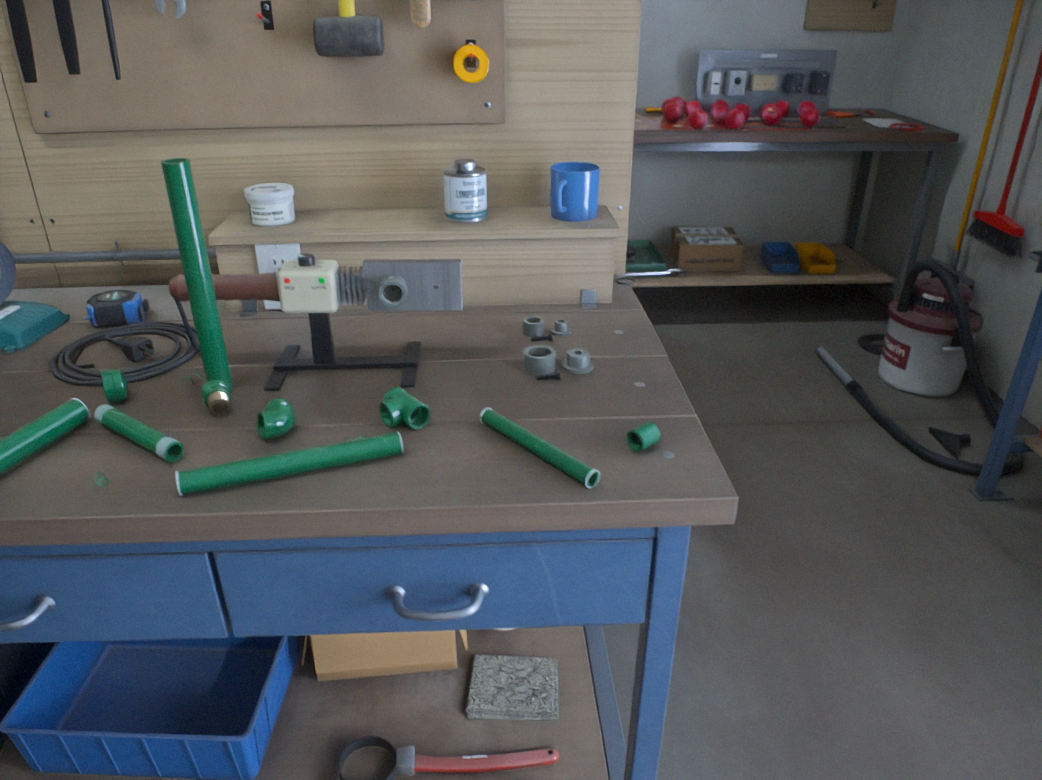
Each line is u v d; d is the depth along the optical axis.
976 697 1.645
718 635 1.815
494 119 1.279
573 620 0.926
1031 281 2.648
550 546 0.870
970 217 2.977
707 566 2.030
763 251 3.521
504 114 1.276
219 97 1.240
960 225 2.944
